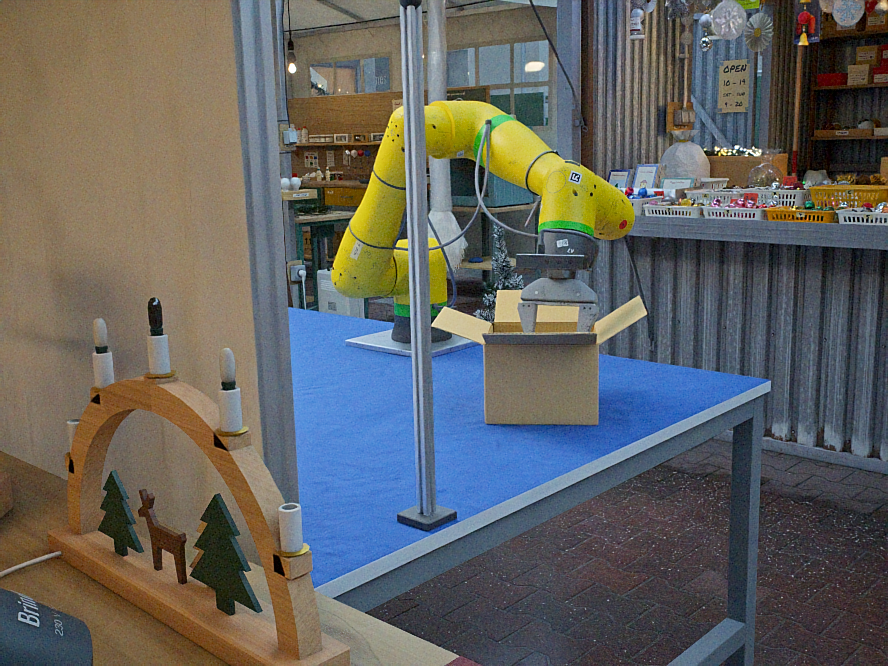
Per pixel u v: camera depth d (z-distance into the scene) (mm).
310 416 1889
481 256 8719
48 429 1419
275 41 5568
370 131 9181
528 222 1961
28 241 1365
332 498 1457
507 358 1778
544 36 7880
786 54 5984
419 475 1348
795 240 3478
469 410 1902
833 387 3757
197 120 1056
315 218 6007
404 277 2388
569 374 1770
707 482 3642
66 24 1207
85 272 1276
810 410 3834
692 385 2046
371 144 8962
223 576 831
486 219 8204
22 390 1463
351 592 1230
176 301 1156
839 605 2688
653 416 1832
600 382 2089
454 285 2226
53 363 1390
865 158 6309
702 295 4087
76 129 1234
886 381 3619
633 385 2058
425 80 8814
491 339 1727
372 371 2237
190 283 1116
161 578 908
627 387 2043
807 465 3797
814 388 3809
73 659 611
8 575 981
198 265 1095
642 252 4227
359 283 2326
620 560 2999
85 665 616
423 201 1274
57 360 1382
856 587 2789
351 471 1573
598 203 1853
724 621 2160
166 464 1219
